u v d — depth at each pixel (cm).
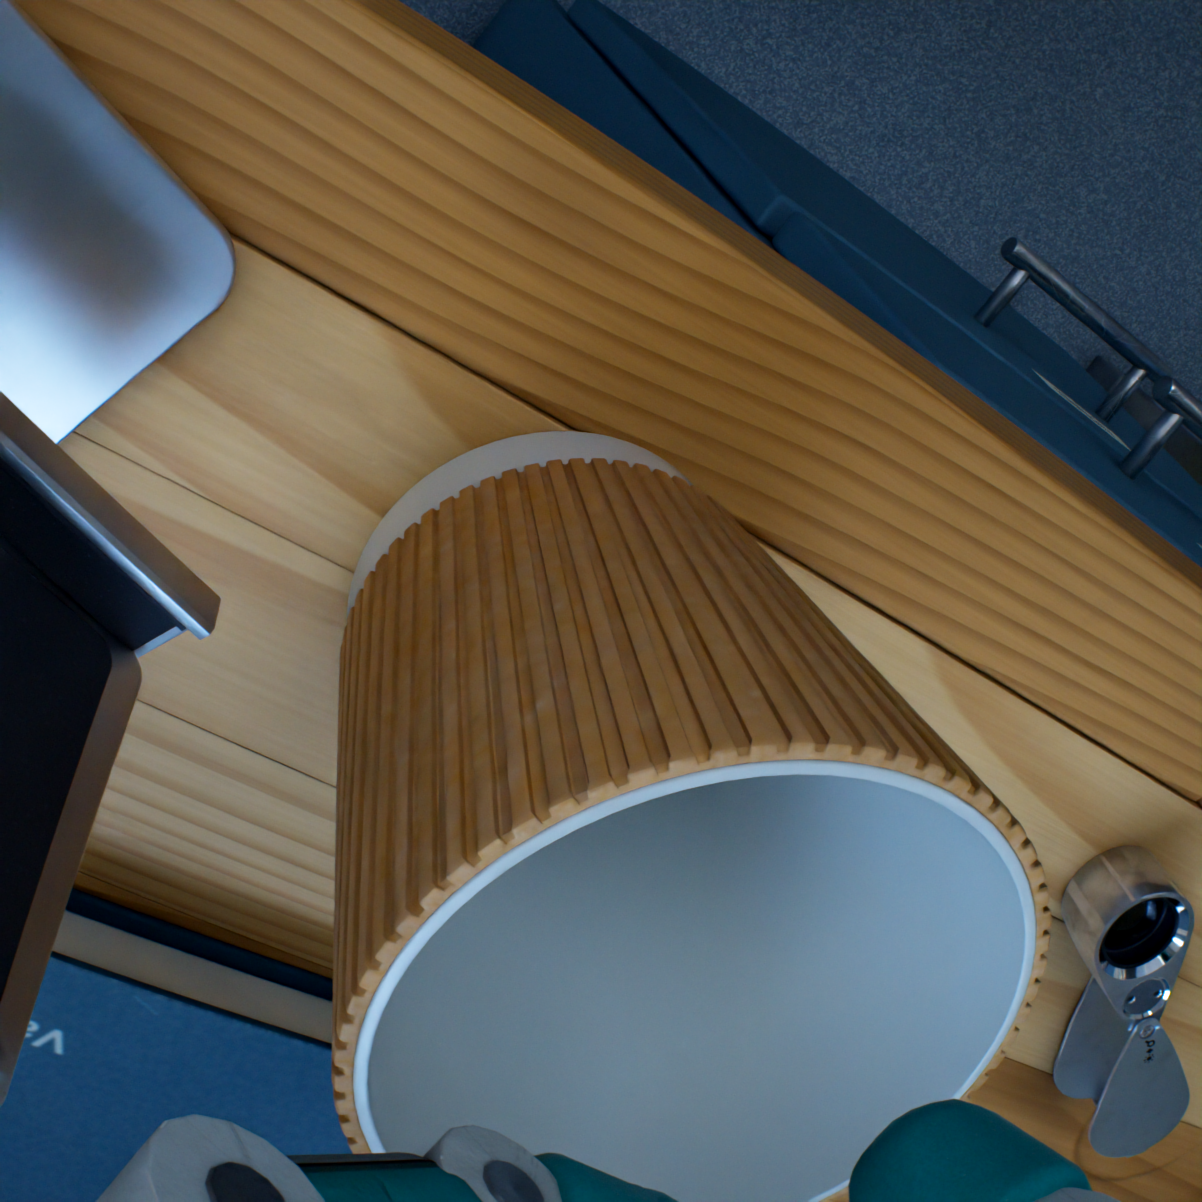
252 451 29.3
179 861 33.8
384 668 26.1
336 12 25.4
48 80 24.4
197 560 30.2
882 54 112.6
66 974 31.8
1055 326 127.9
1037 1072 44.6
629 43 86.5
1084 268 125.6
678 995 29.6
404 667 25.4
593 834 32.5
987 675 36.4
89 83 24.8
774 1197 26.4
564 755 21.2
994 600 34.9
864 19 110.9
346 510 30.3
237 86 25.7
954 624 35.0
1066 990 42.8
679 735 20.9
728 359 30.4
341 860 24.7
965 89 115.3
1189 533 68.9
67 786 22.7
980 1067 25.3
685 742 20.7
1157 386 68.2
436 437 30.0
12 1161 34.4
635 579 24.9
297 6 25.2
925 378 32.4
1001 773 37.8
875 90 114.0
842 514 32.9
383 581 28.4
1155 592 35.9
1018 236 122.8
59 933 32.7
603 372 30.0
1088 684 36.9
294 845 34.2
